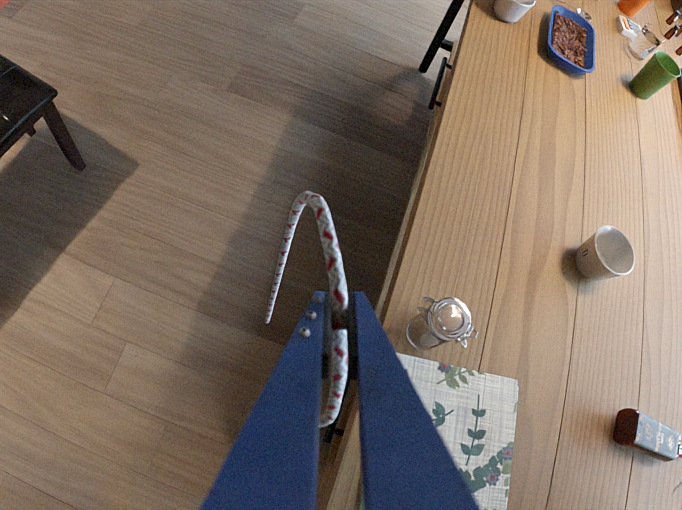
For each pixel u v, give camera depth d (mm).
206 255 1537
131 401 1303
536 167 755
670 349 678
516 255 673
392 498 64
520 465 550
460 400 565
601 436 590
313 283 1587
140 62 1785
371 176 1814
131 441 1258
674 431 582
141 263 1473
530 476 547
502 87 815
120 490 1195
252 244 1591
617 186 791
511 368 600
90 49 1757
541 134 791
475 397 571
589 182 774
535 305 647
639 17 1106
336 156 1813
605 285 693
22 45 1691
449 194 687
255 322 1489
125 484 1205
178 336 1413
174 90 1766
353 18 2167
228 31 1954
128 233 1501
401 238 1458
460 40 874
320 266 1617
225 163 1689
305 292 1568
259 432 77
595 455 577
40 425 1204
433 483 67
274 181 1707
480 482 529
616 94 909
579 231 723
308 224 1670
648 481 578
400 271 618
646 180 821
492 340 610
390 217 1760
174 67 1811
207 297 1483
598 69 929
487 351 602
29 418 1202
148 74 1770
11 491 1105
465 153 727
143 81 1751
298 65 1960
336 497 490
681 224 801
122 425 1269
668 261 752
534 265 674
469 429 552
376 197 1781
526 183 734
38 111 1141
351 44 2087
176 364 1378
